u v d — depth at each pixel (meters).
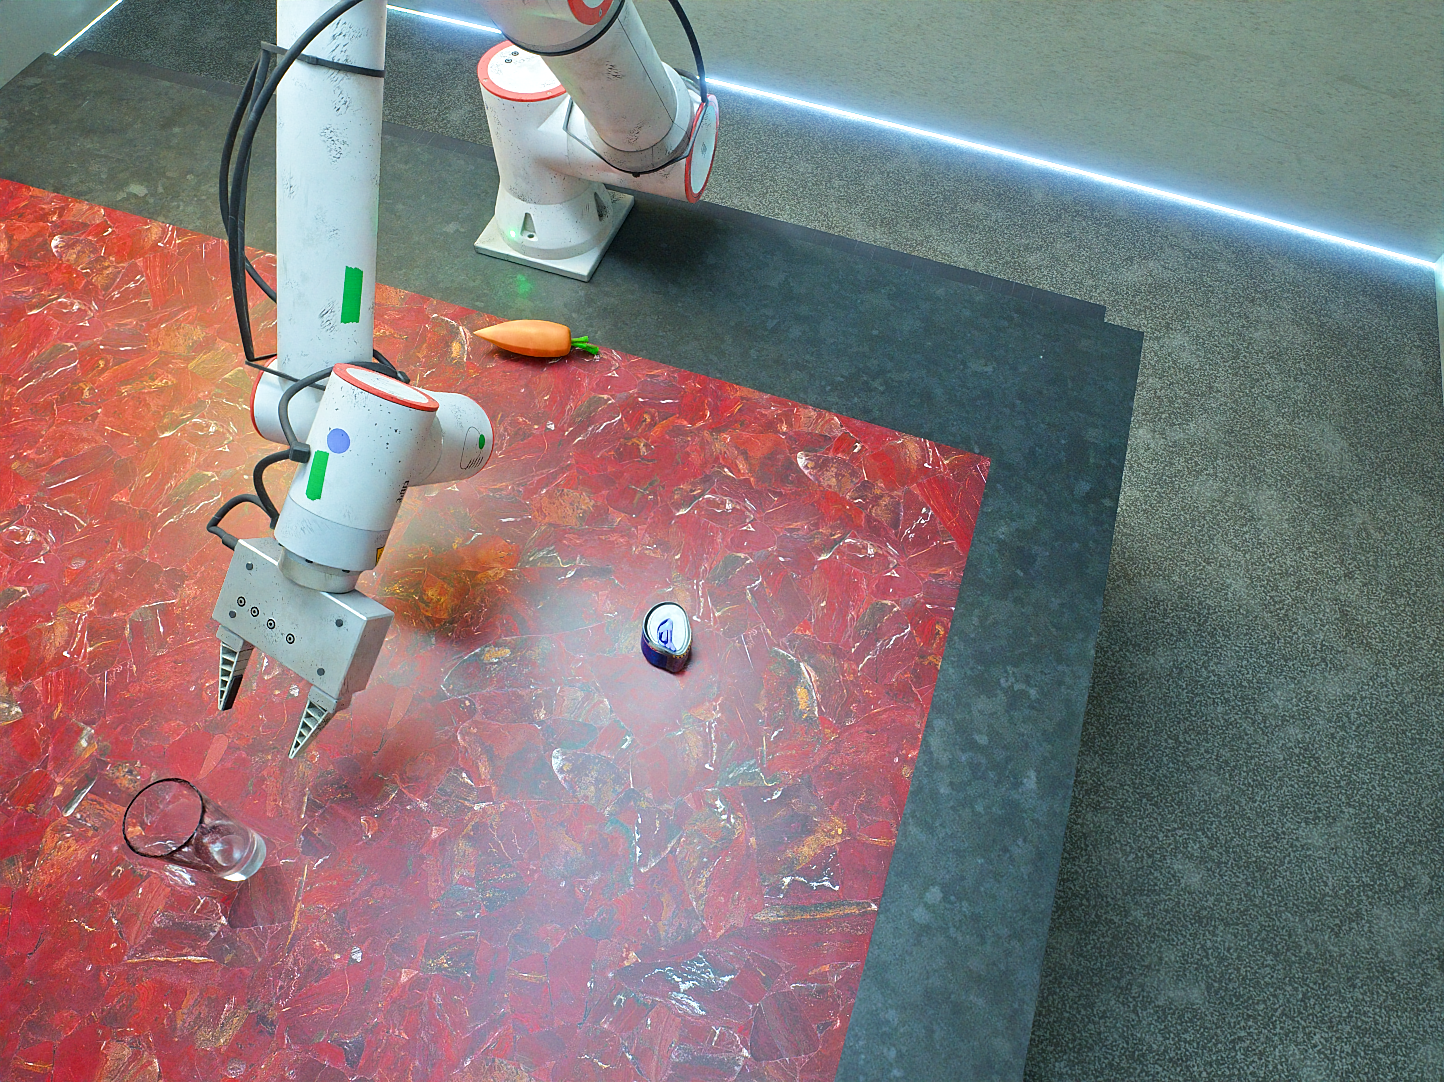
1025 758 0.874
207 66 2.602
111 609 0.924
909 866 0.823
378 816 0.831
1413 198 2.212
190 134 1.289
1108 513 1.013
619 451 1.036
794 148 2.478
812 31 2.392
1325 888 1.561
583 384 1.081
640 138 0.931
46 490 0.991
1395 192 2.216
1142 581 1.849
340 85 0.674
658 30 2.536
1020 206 2.389
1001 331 1.141
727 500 1.007
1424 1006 1.470
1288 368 2.141
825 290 1.167
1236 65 2.108
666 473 1.023
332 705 0.714
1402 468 2.007
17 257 1.163
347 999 0.756
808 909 0.802
